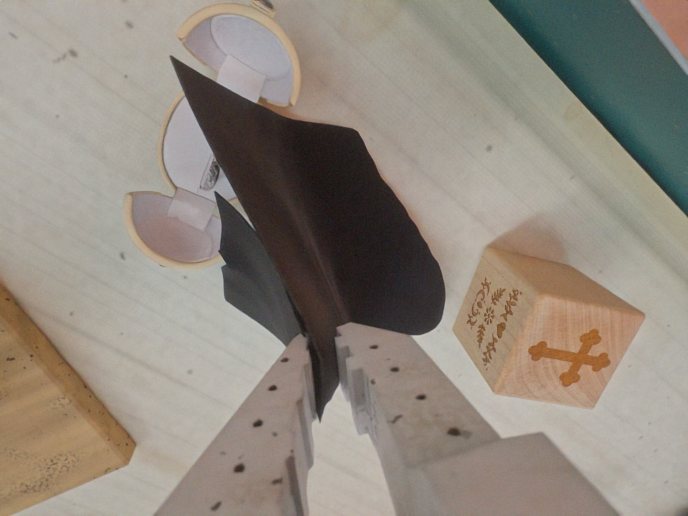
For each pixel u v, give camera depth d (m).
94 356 0.212
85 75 0.167
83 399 0.210
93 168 0.180
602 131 0.197
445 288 0.219
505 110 0.189
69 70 0.166
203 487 0.067
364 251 0.201
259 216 0.114
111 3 0.160
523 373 0.179
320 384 0.099
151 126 0.176
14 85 0.166
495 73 0.183
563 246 0.217
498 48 0.180
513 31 0.178
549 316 0.170
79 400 0.207
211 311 0.210
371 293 0.206
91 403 0.214
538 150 0.198
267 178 0.140
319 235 0.185
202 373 0.222
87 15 0.160
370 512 0.273
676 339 0.247
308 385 0.097
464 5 0.172
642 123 0.178
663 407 0.265
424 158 0.193
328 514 0.269
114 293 0.201
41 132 0.173
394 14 0.171
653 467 0.284
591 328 0.174
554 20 0.160
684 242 0.224
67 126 0.173
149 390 0.223
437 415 0.074
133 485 0.244
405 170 0.194
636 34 0.134
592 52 0.160
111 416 0.223
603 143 0.200
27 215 0.184
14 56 0.163
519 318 0.175
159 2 0.161
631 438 0.272
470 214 0.206
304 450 0.088
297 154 0.180
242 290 0.175
